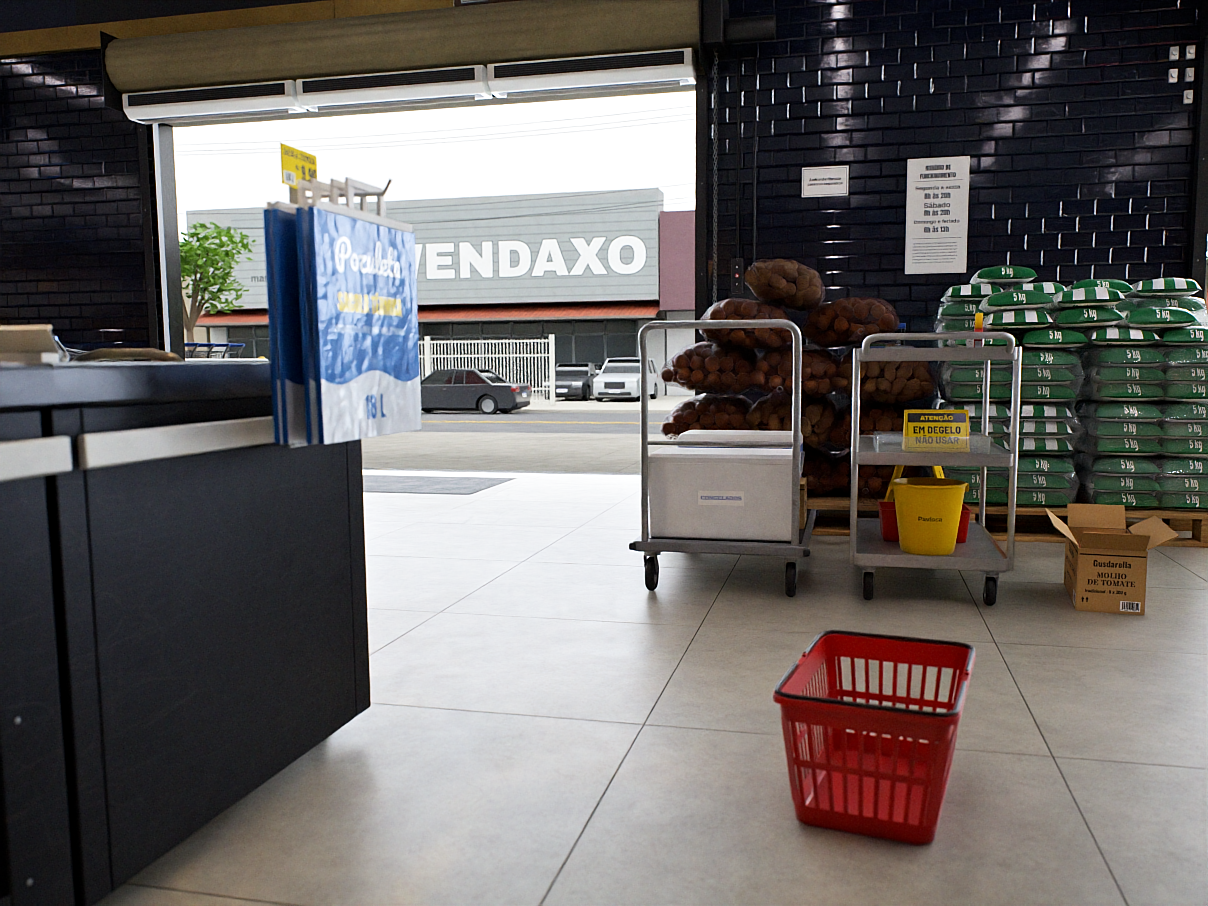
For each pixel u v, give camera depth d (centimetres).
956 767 201.5
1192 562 401.0
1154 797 187.1
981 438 394.3
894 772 167.6
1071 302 441.2
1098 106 619.1
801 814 176.3
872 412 476.4
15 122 801.0
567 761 205.9
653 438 1065.2
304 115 765.8
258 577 181.9
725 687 251.8
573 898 153.3
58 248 803.9
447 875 160.5
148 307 781.8
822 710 170.3
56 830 136.3
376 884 157.9
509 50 667.7
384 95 697.6
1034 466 451.7
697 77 665.9
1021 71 627.4
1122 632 299.6
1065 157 626.4
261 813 183.1
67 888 138.5
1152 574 379.4
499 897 153.8
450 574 388.6
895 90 645.3
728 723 226.8
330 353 165.3
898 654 206.3
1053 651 280.7
